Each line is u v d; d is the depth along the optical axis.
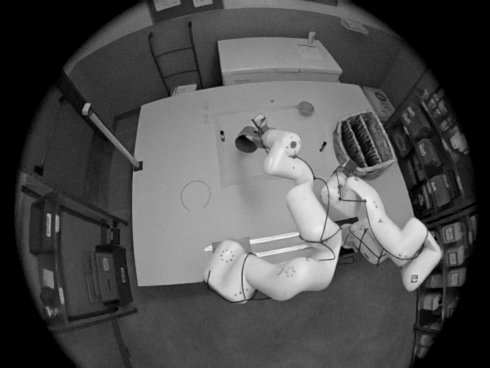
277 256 1.008
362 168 1.003
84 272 1.373
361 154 0.979
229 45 1.425
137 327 1.639
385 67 1.793
